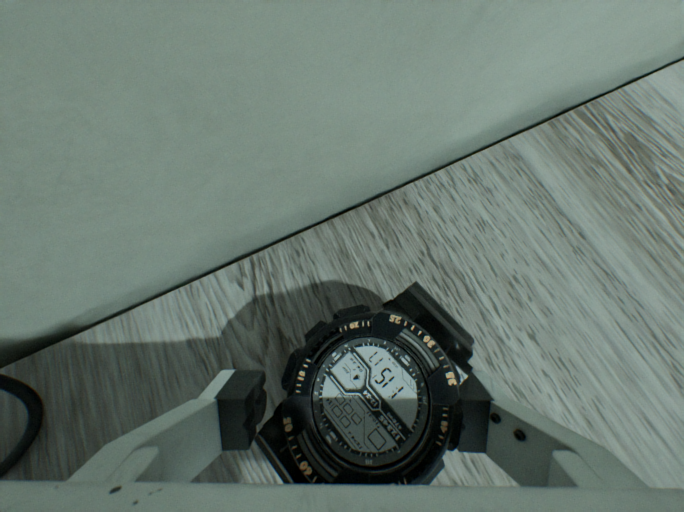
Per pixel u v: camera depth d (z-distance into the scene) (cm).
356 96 10.5
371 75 9.9
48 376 13.9
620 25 14.3
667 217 15.5
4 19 5.0
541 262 14.9
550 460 6.1
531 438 6.5
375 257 15.3
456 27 9.7
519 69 13.7
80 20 5.4
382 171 16.8
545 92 17.2
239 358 13.9
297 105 9.6
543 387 13.1
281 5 6.7
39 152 7.2
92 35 5.7
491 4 9.5
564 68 15.7
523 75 14.4
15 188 7.8
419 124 14.1
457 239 15.5
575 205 15.9
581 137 17.3
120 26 5.8
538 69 14.5
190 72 7.2
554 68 15.2
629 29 15.1
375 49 9.0
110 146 7.9
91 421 13.3
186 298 15.0
